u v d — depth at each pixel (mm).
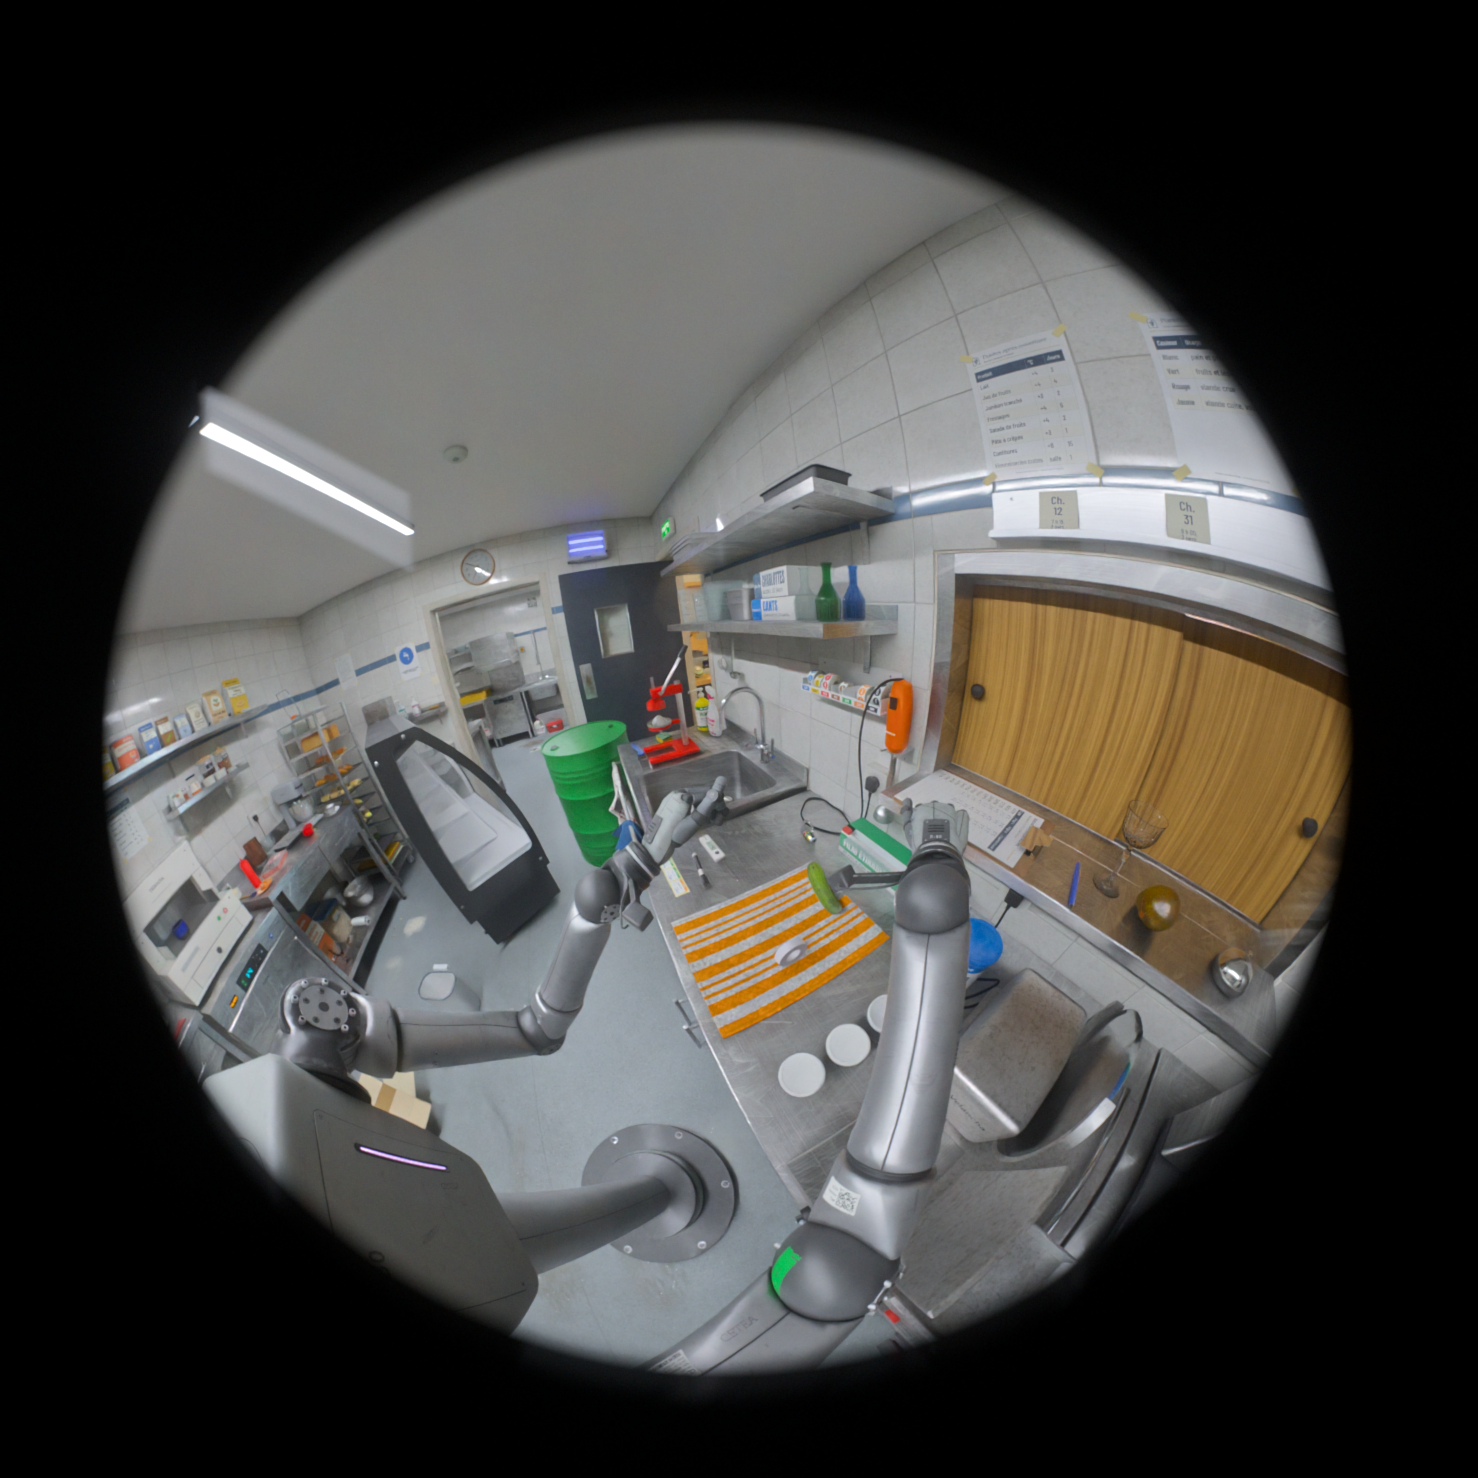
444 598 1774
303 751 1134
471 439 661
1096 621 320
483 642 3936
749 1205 371
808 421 638
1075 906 282
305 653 1192
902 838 831
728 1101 749
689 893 800
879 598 701
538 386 539
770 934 656
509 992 1126
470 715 4731
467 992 968
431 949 1254
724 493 1182
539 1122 586
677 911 745
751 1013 486
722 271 234
